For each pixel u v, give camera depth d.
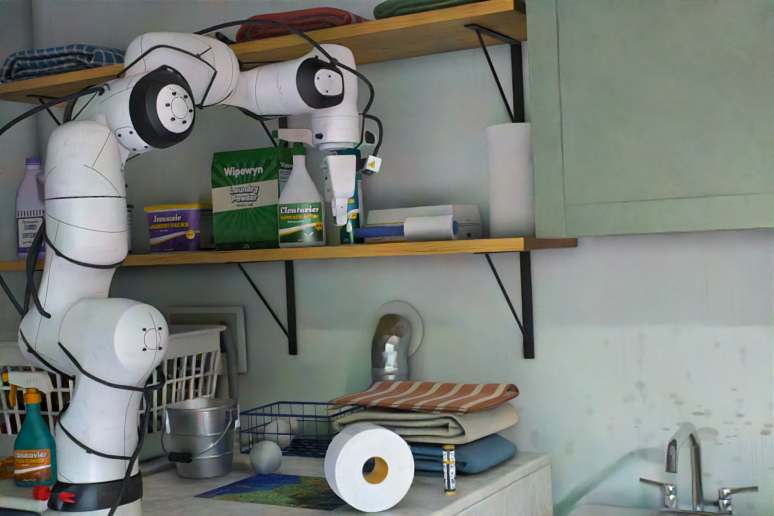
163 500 1.875
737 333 2.054
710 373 2.082
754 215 1.725
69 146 1.413
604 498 2.198
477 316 2.333
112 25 2.854
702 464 2.033
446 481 1.832
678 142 1.792
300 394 2.577
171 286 2.775
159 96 1.442
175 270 2.766
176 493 1.926
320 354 2.545
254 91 1.836
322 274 2.535
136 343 1.369
